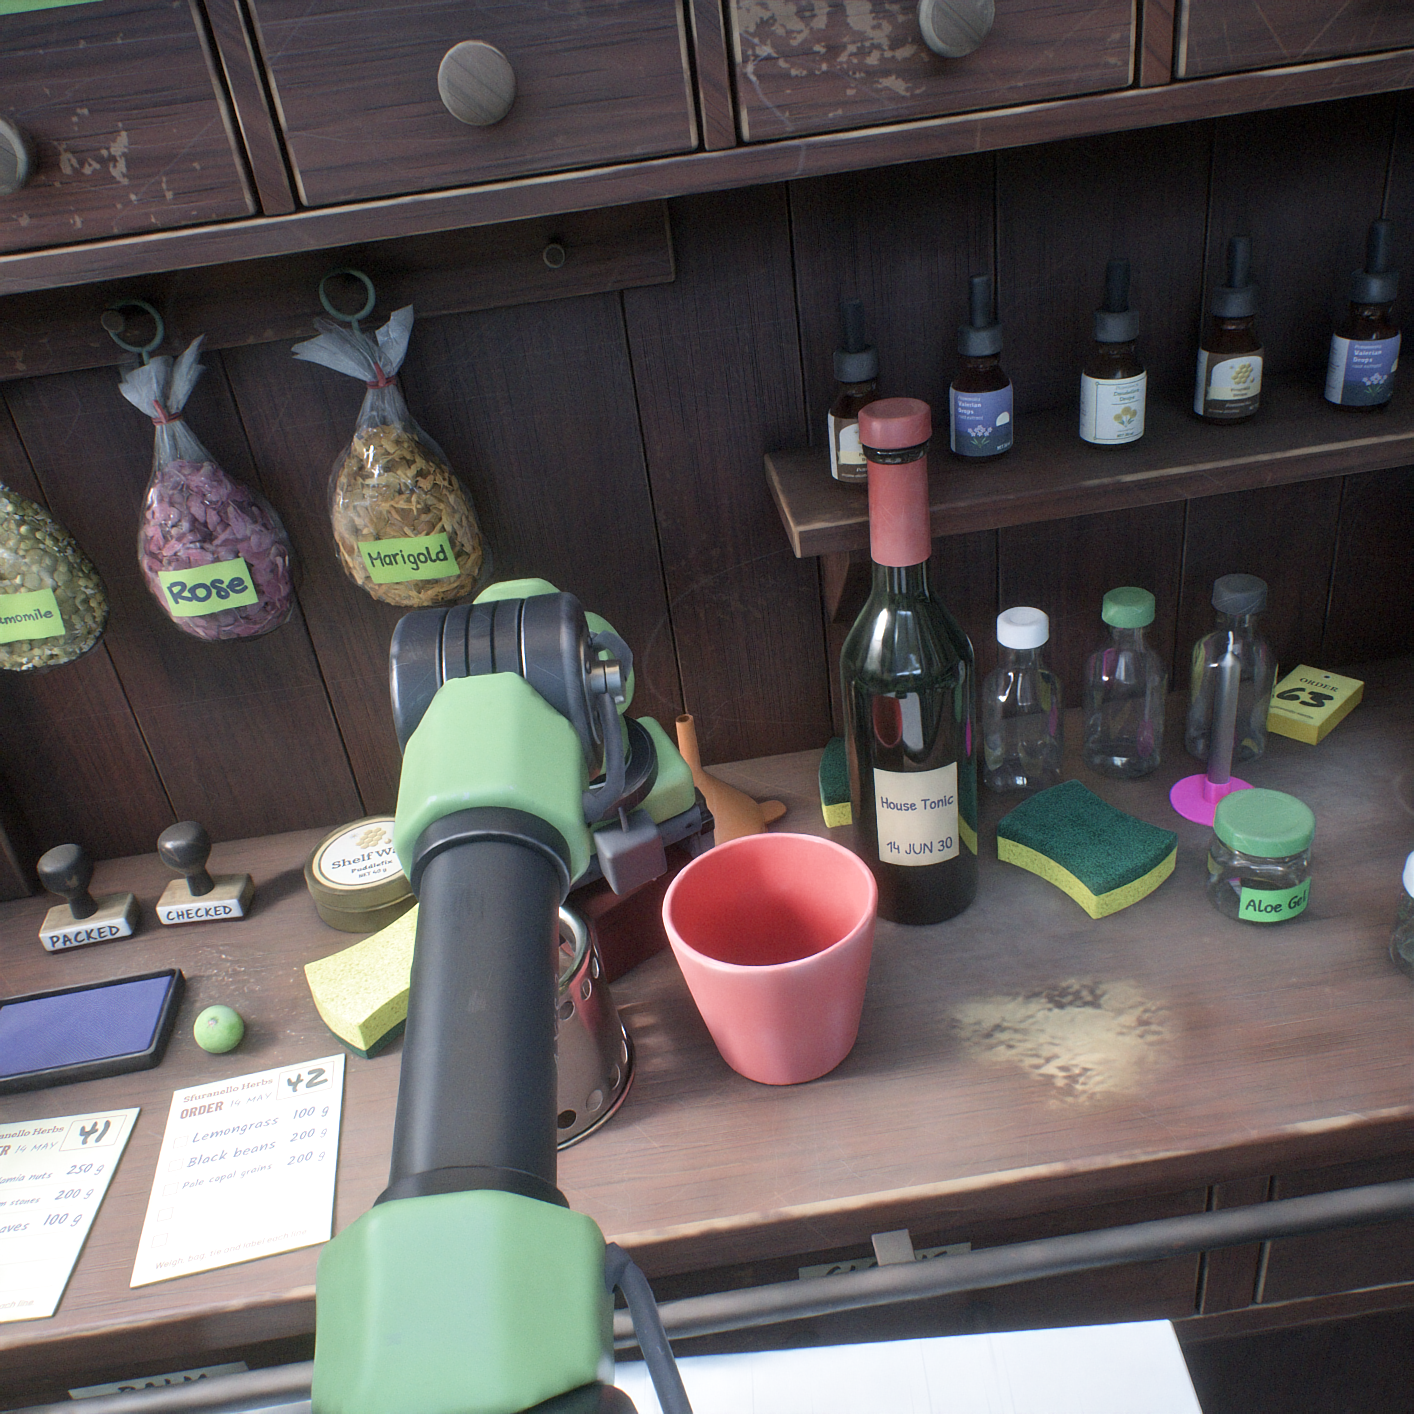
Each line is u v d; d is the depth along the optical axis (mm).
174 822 915
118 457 780
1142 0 480
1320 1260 703
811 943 716
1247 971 700
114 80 459
